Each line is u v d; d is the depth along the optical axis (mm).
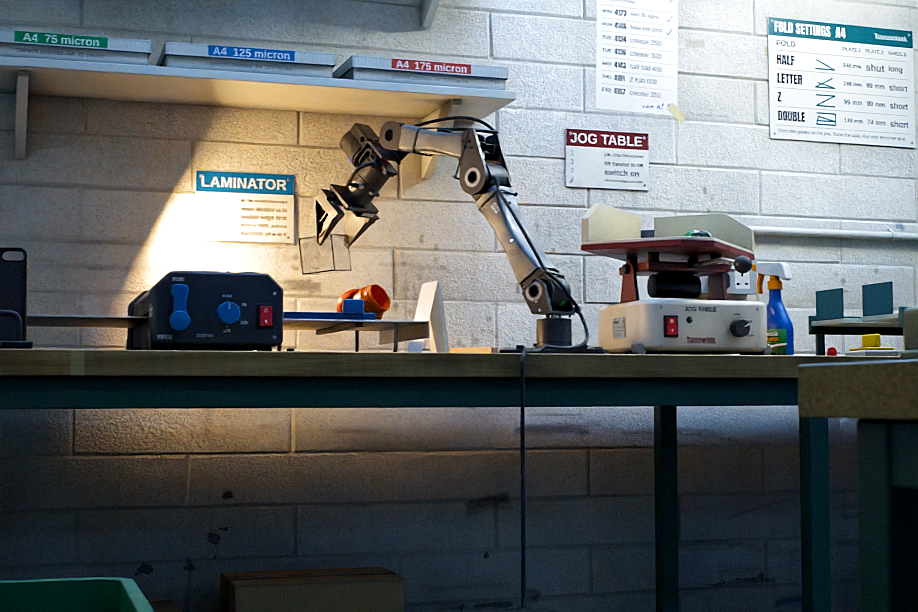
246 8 2994
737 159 3347
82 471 2824
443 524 3056
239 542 2914
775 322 3049
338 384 2269
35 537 2787
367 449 3014
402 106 2965
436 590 3041
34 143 2838
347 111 3015
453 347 3090
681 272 2832
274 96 2862
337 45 3054
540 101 3195
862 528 1024
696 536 3245
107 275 2866
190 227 2926
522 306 3148
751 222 3347
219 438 2916
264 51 2740
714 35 3349
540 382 2380
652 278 2846
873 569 1010
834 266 3413
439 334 2728
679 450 3247
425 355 2284
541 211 3178
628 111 3264
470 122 3138
